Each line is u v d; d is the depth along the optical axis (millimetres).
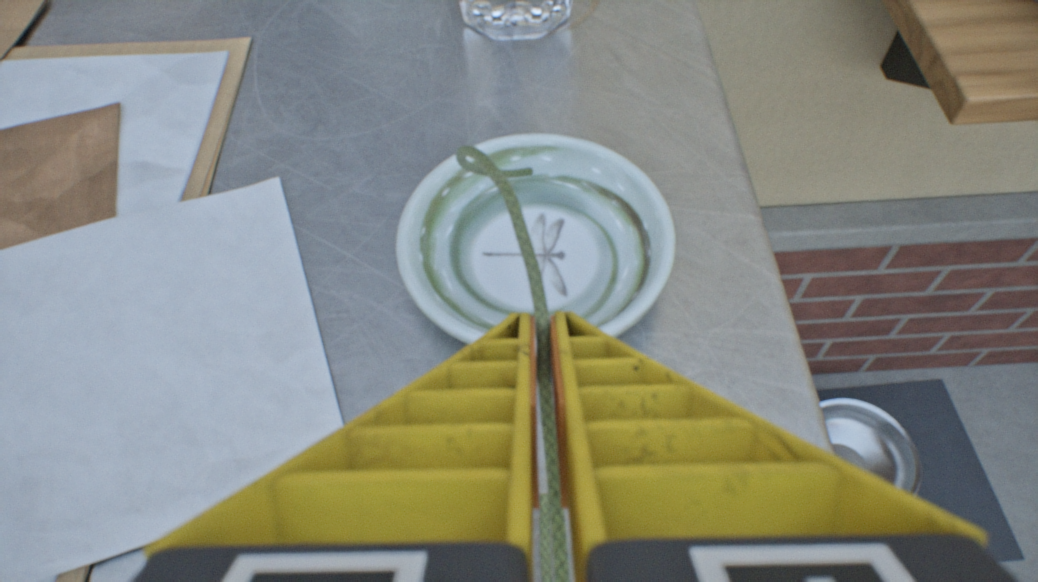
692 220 268
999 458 1195
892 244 954
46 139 300
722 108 301
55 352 240
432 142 296
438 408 107
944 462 1189
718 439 93
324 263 263
